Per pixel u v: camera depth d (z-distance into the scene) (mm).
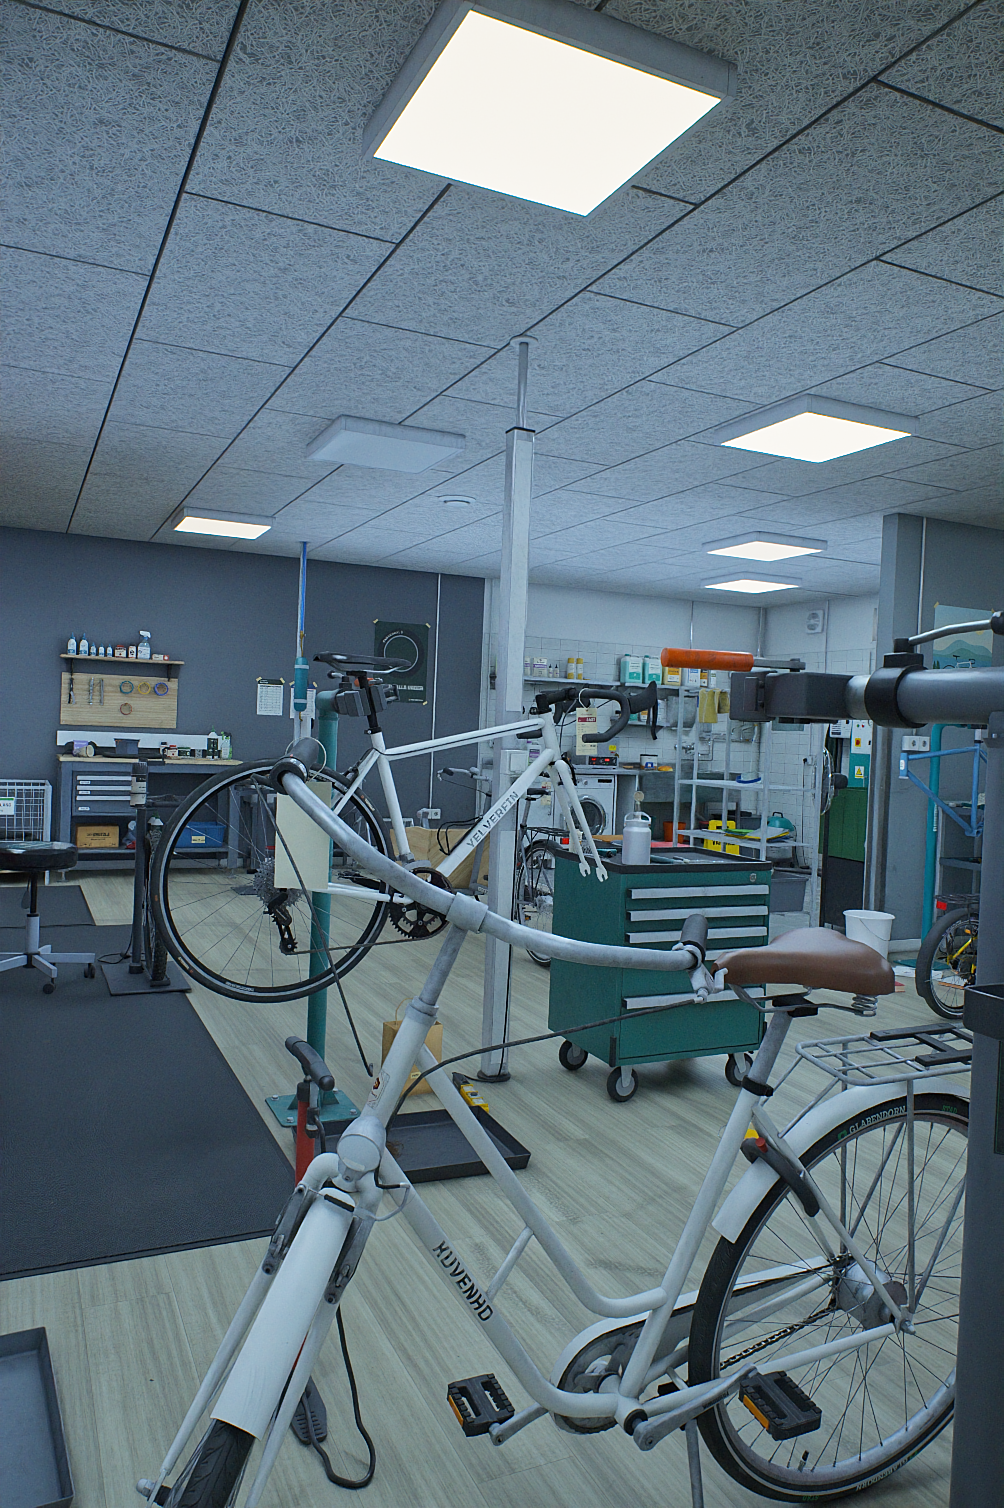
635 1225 2653
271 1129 3176
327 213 2827
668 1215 2716
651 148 2330
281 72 2219
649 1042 3514
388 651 9219
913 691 1305
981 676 1224
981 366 3761
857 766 9200
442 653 9437
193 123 2424
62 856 4656
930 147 2398
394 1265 2408
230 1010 4447
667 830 10050
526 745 9668
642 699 3101
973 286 3111
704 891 3556
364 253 3059
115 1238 2465
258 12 2033
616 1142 3186
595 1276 2396
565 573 9112
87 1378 1955
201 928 6138
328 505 6652
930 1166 3102
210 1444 970
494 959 3685
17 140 2527
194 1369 1995
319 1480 1717
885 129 2335
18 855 4560
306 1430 1820
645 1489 1727
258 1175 2837
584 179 2472
